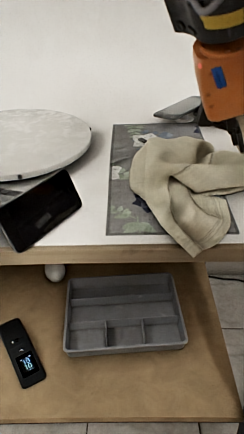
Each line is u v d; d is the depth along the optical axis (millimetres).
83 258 527
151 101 941
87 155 744
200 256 524
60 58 980
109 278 1120
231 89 463
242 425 848
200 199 583
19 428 1076
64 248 522
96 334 997
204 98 477
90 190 640
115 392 877
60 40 975
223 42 402
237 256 523
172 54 975
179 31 443
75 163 718
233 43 422
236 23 384
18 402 865
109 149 763
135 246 522
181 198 568
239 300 1421
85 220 571
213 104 482
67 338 969
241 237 532
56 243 530
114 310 1058
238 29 390
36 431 1068
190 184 598
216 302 1415
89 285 1127
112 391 879
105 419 838
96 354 947
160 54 976
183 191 580
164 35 970
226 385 886
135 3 942
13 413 846
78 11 951
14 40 977
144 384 890
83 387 888
